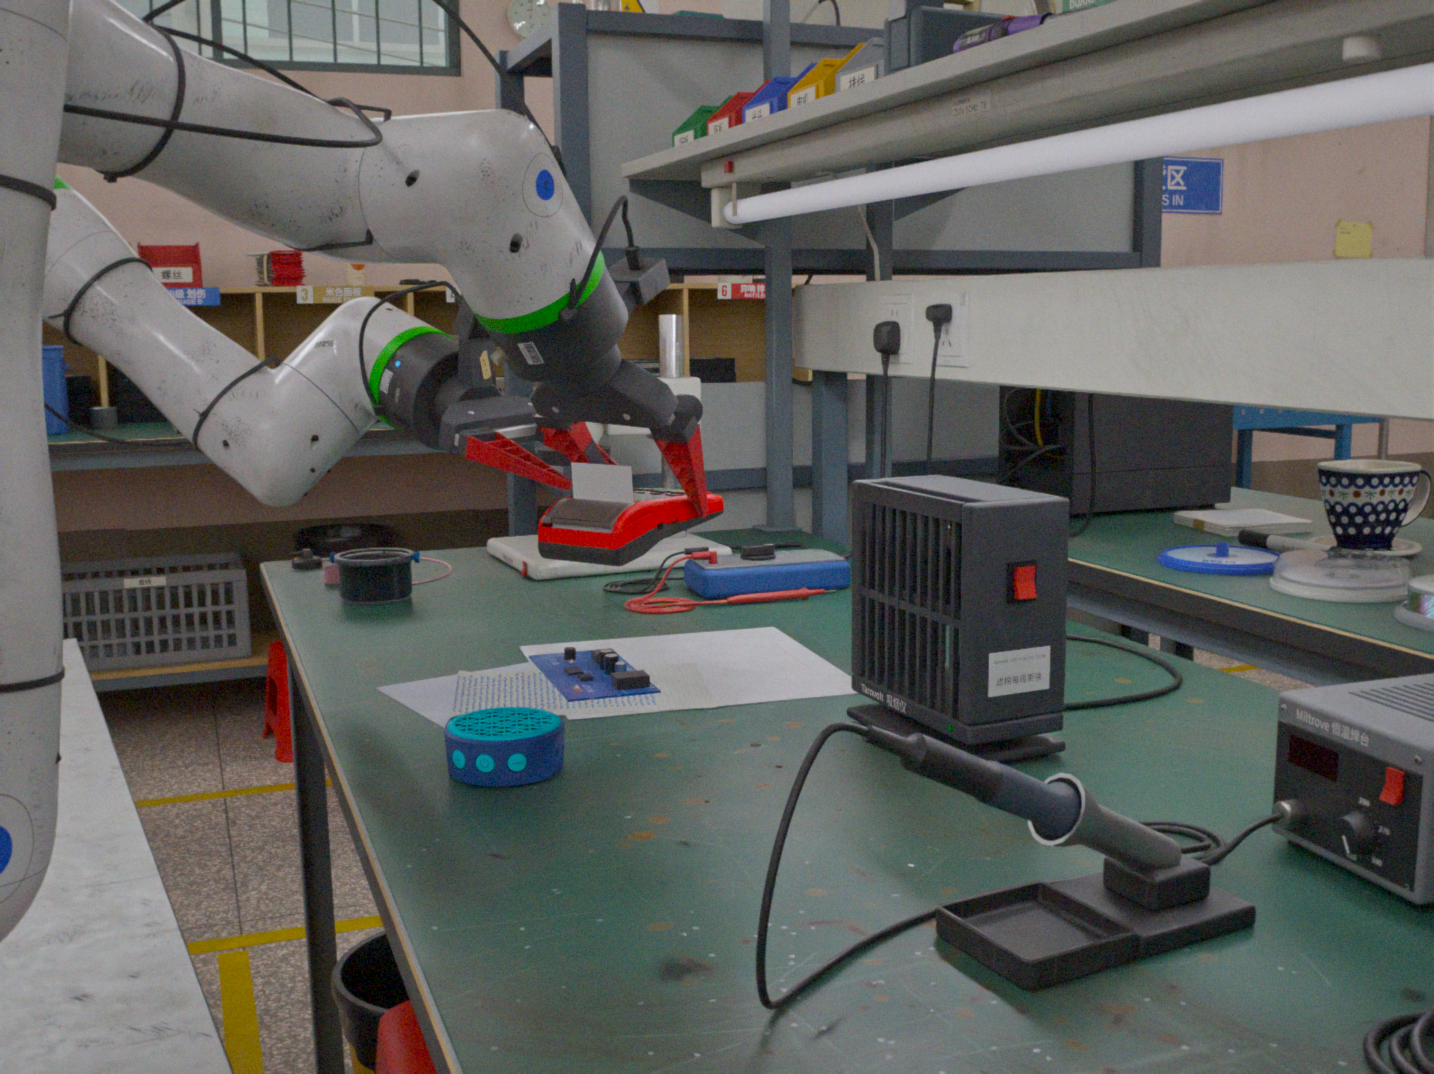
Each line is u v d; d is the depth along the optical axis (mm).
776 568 1590
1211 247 5166
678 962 695
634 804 922
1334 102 804
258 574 4114
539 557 1730
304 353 1367
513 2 4128
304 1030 2138
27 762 591
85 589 3559
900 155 1664
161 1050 779
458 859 830
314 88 3986
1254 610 1359
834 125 1376
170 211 3895
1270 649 1378
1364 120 794
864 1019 636
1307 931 717
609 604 1556
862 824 881
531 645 1364
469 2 4105
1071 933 710
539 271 985
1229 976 670
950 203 2187
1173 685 1176
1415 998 643
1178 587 1468
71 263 1347
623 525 1101
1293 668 1350
